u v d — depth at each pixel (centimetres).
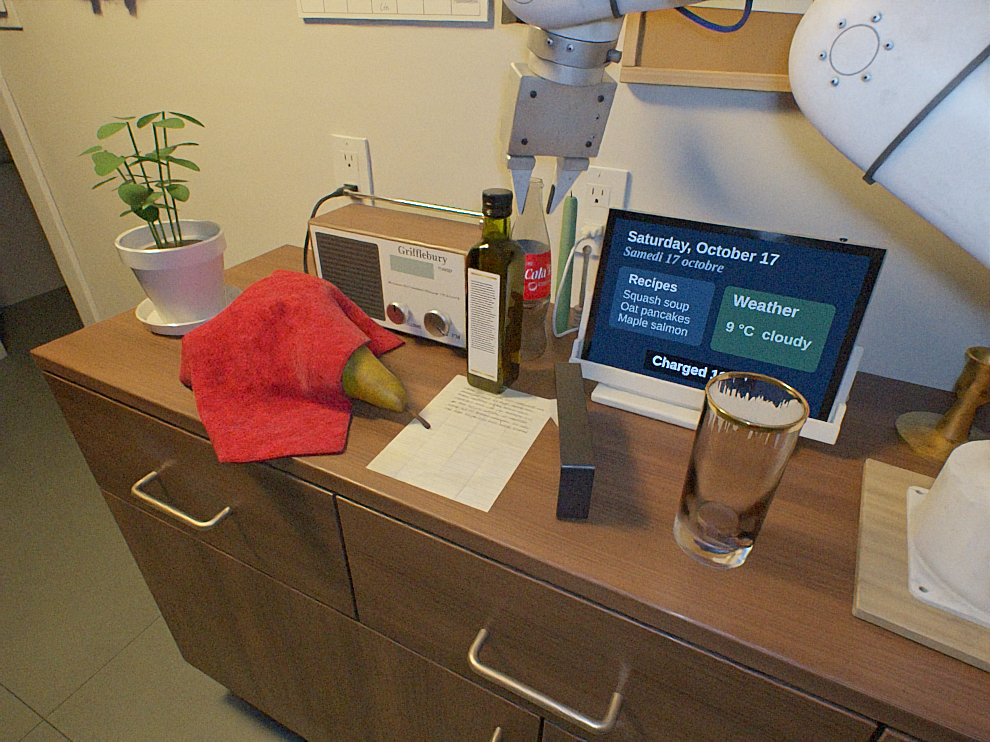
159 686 116.2
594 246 75.9
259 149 95.5
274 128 91.9
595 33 45.4
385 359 68.9
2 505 157.6
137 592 134.8
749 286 54.2
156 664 120.1
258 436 55.6
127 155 111.9
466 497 49.5
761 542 45.7
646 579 42.6
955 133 24.3
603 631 44.7
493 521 47.2
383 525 51.9
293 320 59.6
